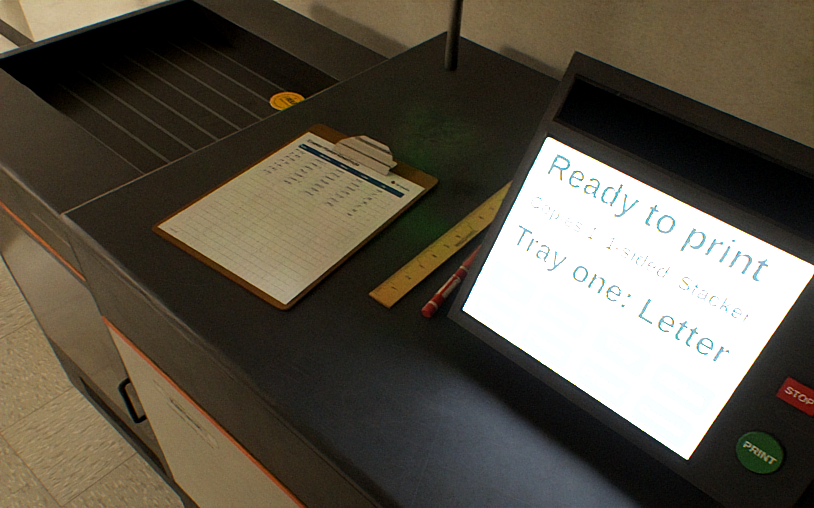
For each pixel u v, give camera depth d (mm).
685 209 599
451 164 992
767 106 1060
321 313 775
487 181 968
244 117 1291
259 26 1422
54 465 1735
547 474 650
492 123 1074
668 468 663
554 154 659
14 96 1184
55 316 1651
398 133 1039
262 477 870
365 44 1593
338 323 766
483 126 1067
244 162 964
